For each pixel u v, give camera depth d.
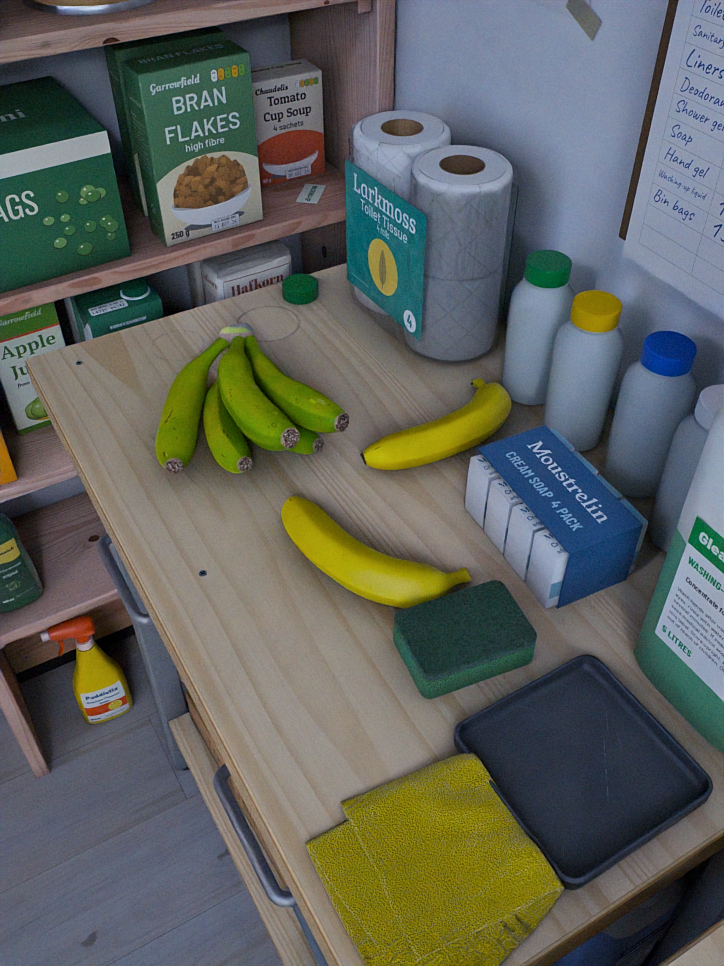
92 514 1.479
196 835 1.472
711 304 0.717
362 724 0.662
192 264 1.245
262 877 0.725
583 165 0.852
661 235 0.738
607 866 0.574
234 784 1.295
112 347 1.004
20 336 1.139
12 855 1.448
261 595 0.749
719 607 0.577
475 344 0.968
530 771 0.631
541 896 0.560
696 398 0.830
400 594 0.714
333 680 0.689
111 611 1.672
